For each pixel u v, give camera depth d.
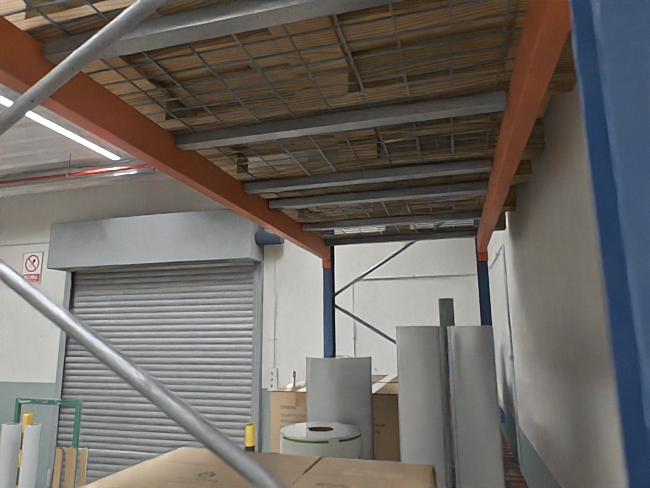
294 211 2.184
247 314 4.967
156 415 5.022
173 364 5.094
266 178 1.722
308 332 4.784
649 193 0.397
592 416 1.218
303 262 4.934
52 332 5.647
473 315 4.381
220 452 0.490
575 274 1.303
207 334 5.052
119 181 5.592
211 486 0.921
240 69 1.260
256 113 1.229
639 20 0.425
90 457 5.138
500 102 1.088
